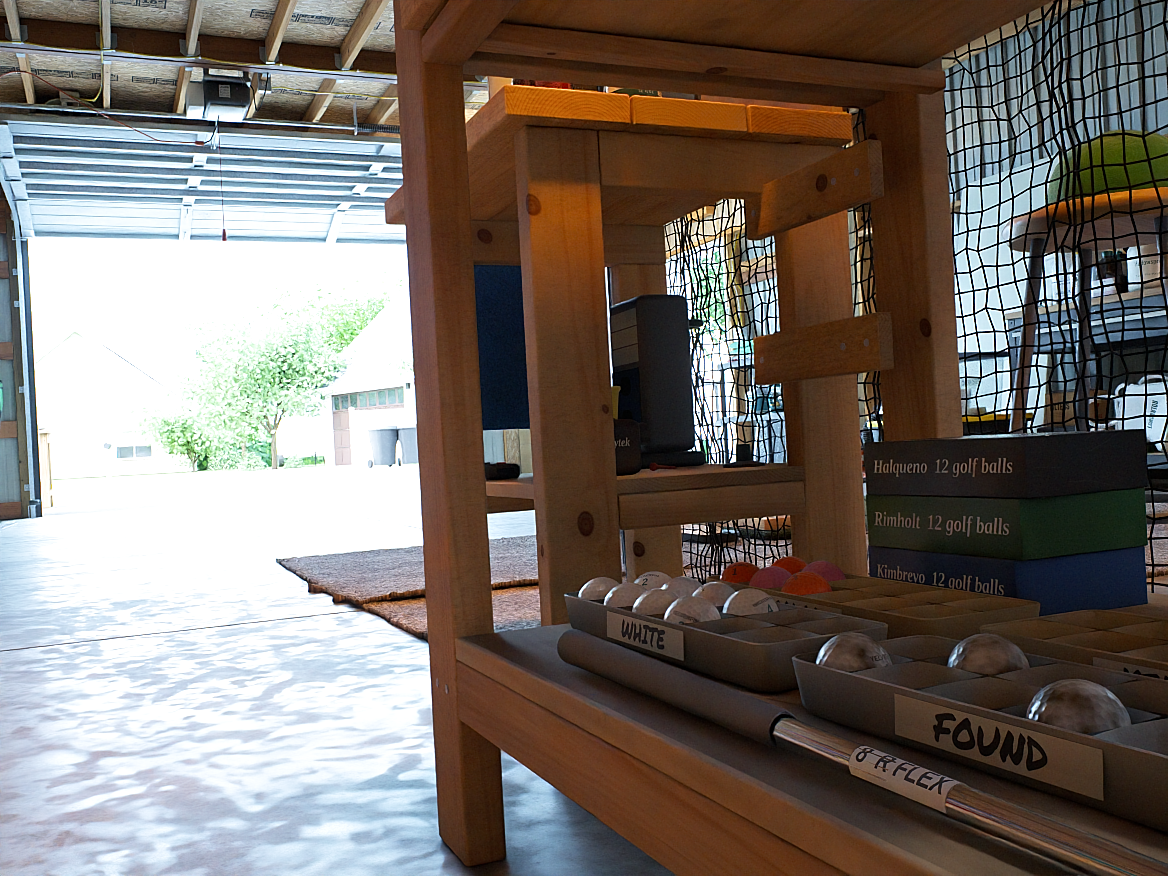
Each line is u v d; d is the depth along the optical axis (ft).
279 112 24.399
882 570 3.326
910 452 3.165
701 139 4.187
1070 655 1.992
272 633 7.427
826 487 4.375
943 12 3.141
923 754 1.737
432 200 3.079
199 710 5.227
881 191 3.705
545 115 3.859
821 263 4.394
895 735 1.777
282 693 5.503
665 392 5.227
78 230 29.130
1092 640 2.106
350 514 21.947
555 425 3.914
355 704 5.170
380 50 20.993
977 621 2.380
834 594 2.830
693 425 5.283
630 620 2.663
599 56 3.158
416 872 3.062
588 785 2.222
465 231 3.114
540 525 3.948
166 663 6.521
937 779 1.434
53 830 3.594
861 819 1.465
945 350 3.802
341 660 6.304
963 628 2.367
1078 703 1.497
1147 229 5.167
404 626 7.218
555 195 3.938
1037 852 1.271
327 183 27.756
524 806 3.571
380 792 3.804
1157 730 1.481
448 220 3.095
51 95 22.474
